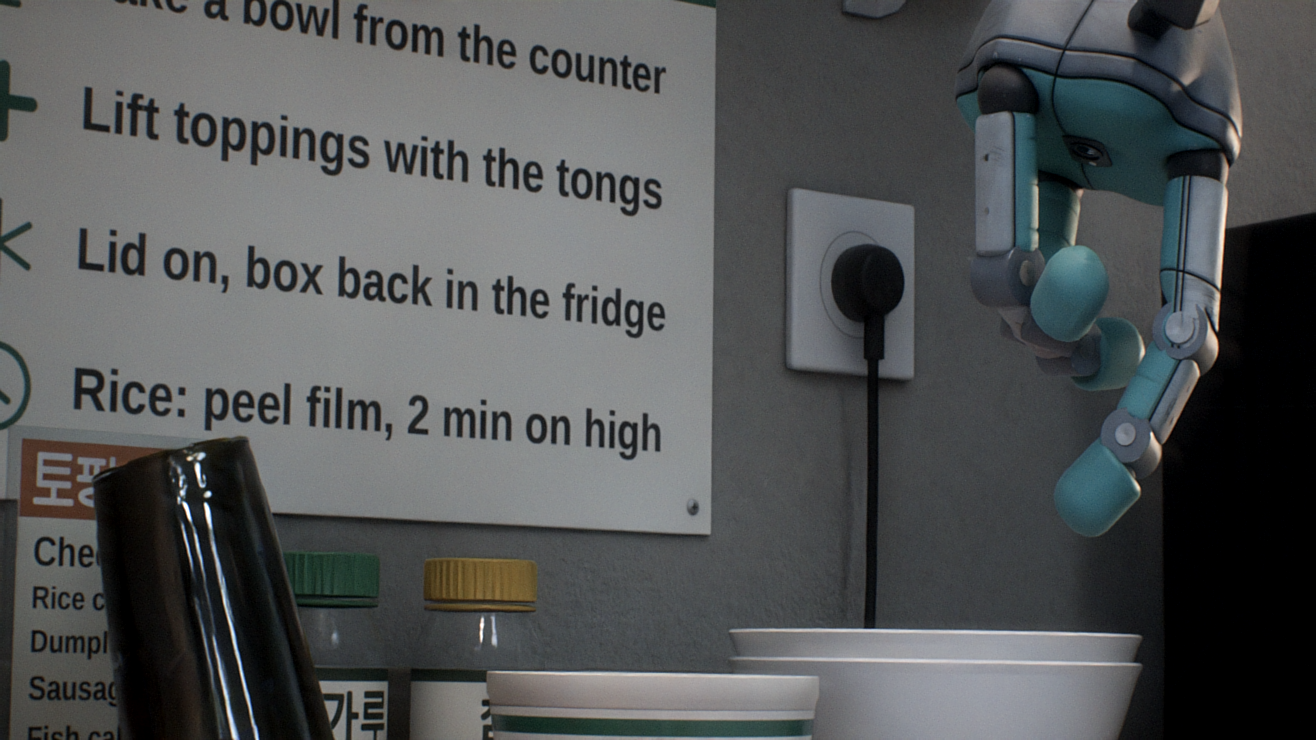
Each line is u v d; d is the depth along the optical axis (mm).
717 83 1364
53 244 1140
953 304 1449
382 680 1111
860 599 1395
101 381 1148
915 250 1435
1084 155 817
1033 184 787
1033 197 786
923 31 1450
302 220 1212
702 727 976
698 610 1332
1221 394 1386
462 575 1146
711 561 1339
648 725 973
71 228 1145
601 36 1318
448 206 1258
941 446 1436
